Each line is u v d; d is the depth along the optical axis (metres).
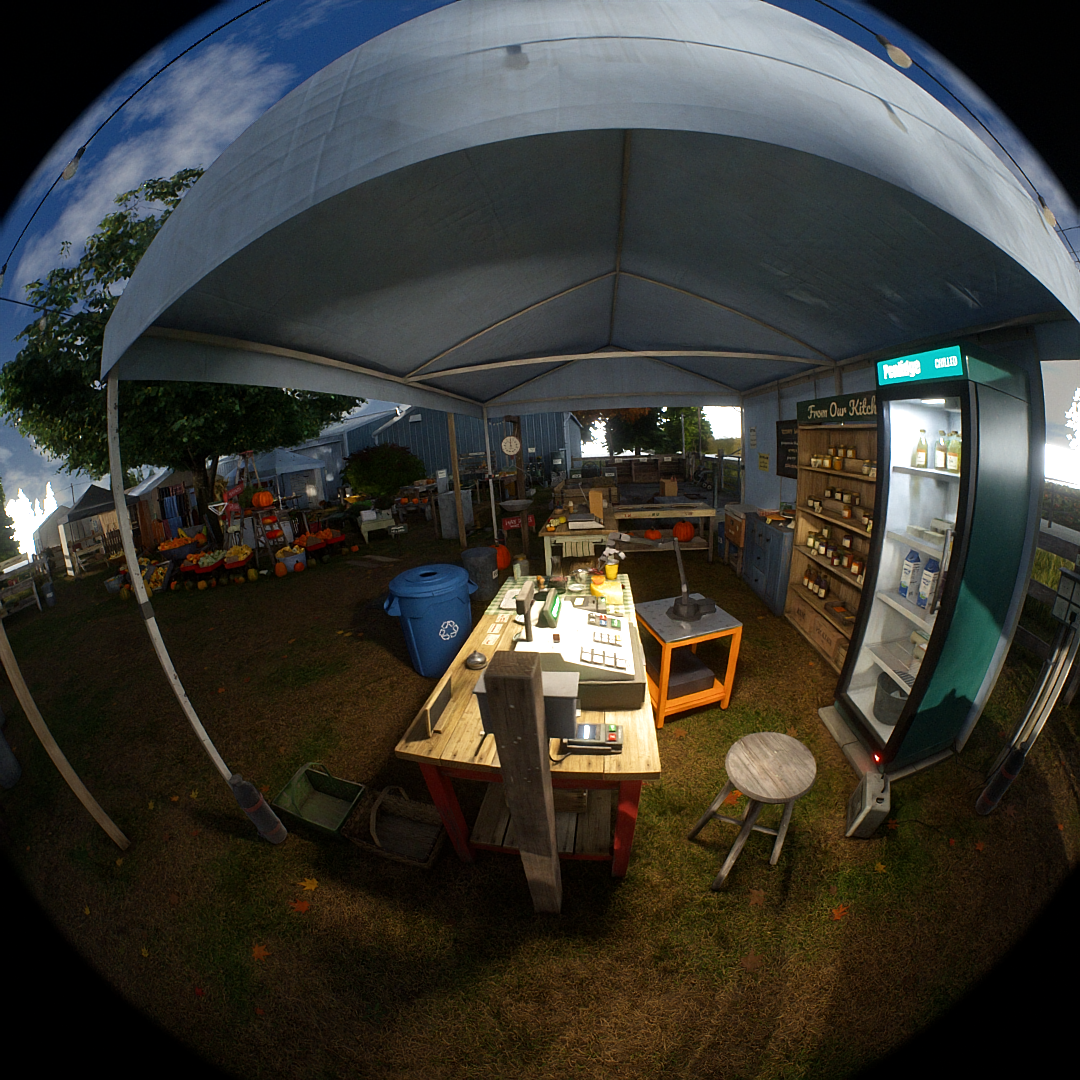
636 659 1.149
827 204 0.795
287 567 5.255
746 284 1.798
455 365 3.031
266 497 5.502
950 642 0.859
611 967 0.643
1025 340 0.467
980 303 0.621
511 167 0.972
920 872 0.506
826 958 0.406
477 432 15.559
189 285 0.450
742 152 0.762
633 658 1.157
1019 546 0.693
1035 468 0.595
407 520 9.357
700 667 2.007
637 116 0.294
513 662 0.650
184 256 0.432
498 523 7.973
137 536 7.826
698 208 1.258
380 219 0.990
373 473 12.558
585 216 1.493
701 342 3.157
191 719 0.896
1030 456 0.594
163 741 1.410
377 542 7.038
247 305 1.018
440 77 0.290
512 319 2.587
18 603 2.520
